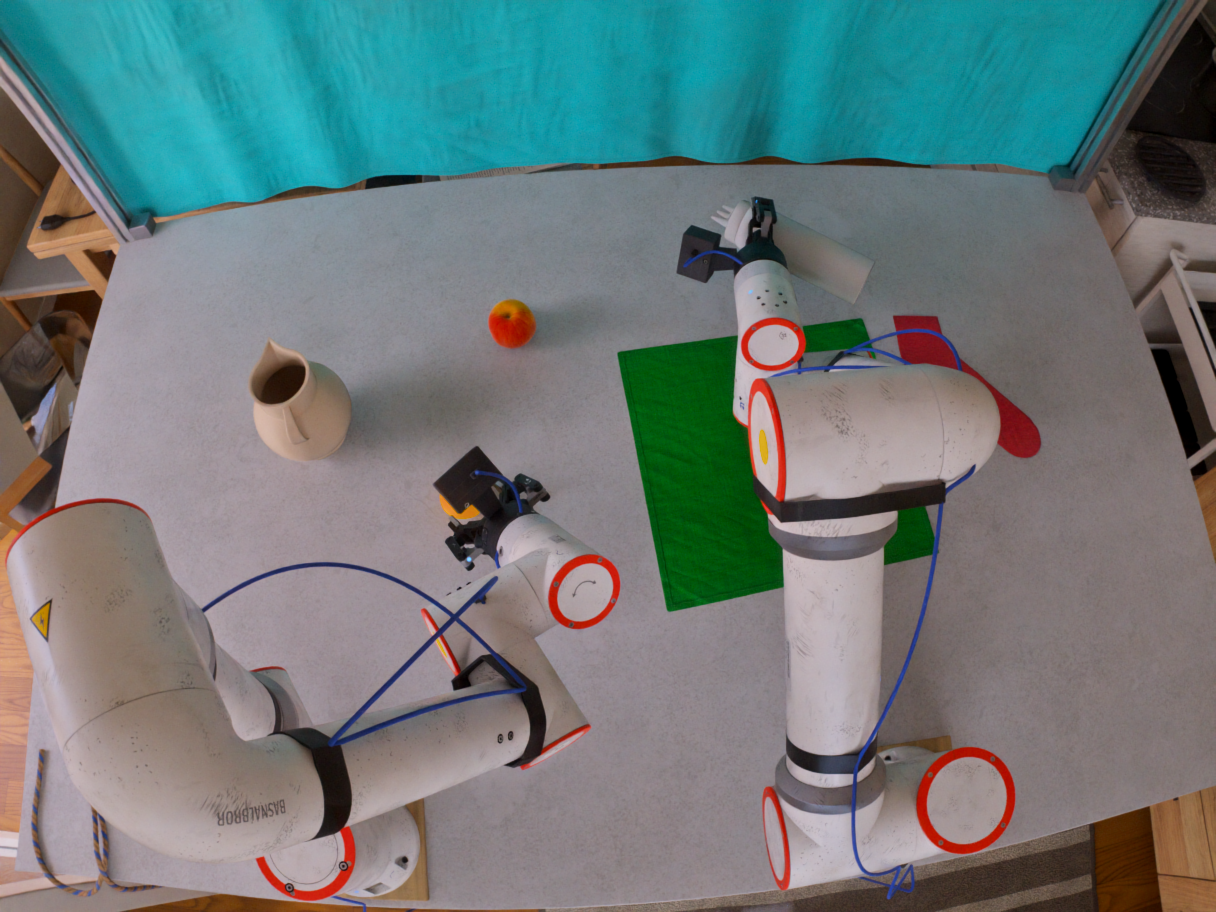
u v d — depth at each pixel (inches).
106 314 48.89
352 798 19.18
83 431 45.22
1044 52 44.09
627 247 50.61
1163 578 41.93
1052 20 41.46
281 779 17.38
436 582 41.85
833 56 45.01
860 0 41.03
